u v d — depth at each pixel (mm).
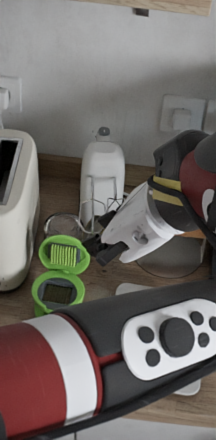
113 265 1363
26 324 506
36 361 475
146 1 1053
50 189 1507
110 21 1304
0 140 1311
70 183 1527
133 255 855
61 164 1518
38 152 1527
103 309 533
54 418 478
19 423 459
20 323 510
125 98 1416
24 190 1222
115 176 1327
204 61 1345
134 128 1464
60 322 512
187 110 1404
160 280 1346
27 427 465
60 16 1304
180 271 1365
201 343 553
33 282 1313
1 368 459
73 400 485
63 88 1412
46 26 1321
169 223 792
